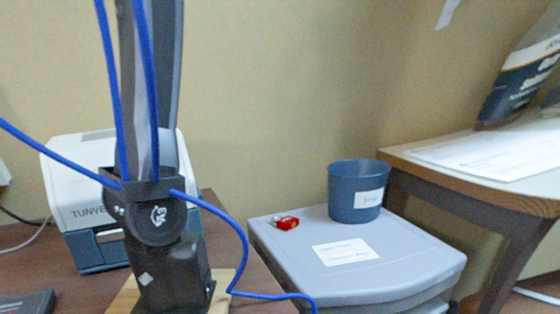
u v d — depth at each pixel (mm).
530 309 763
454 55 814
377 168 779
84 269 529
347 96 789
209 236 610
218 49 675
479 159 713
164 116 310
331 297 581
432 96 847
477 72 852
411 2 737
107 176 330
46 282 533
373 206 749
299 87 751
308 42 711
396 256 652
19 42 614
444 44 796
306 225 794
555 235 1258
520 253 601
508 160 682
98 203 477
